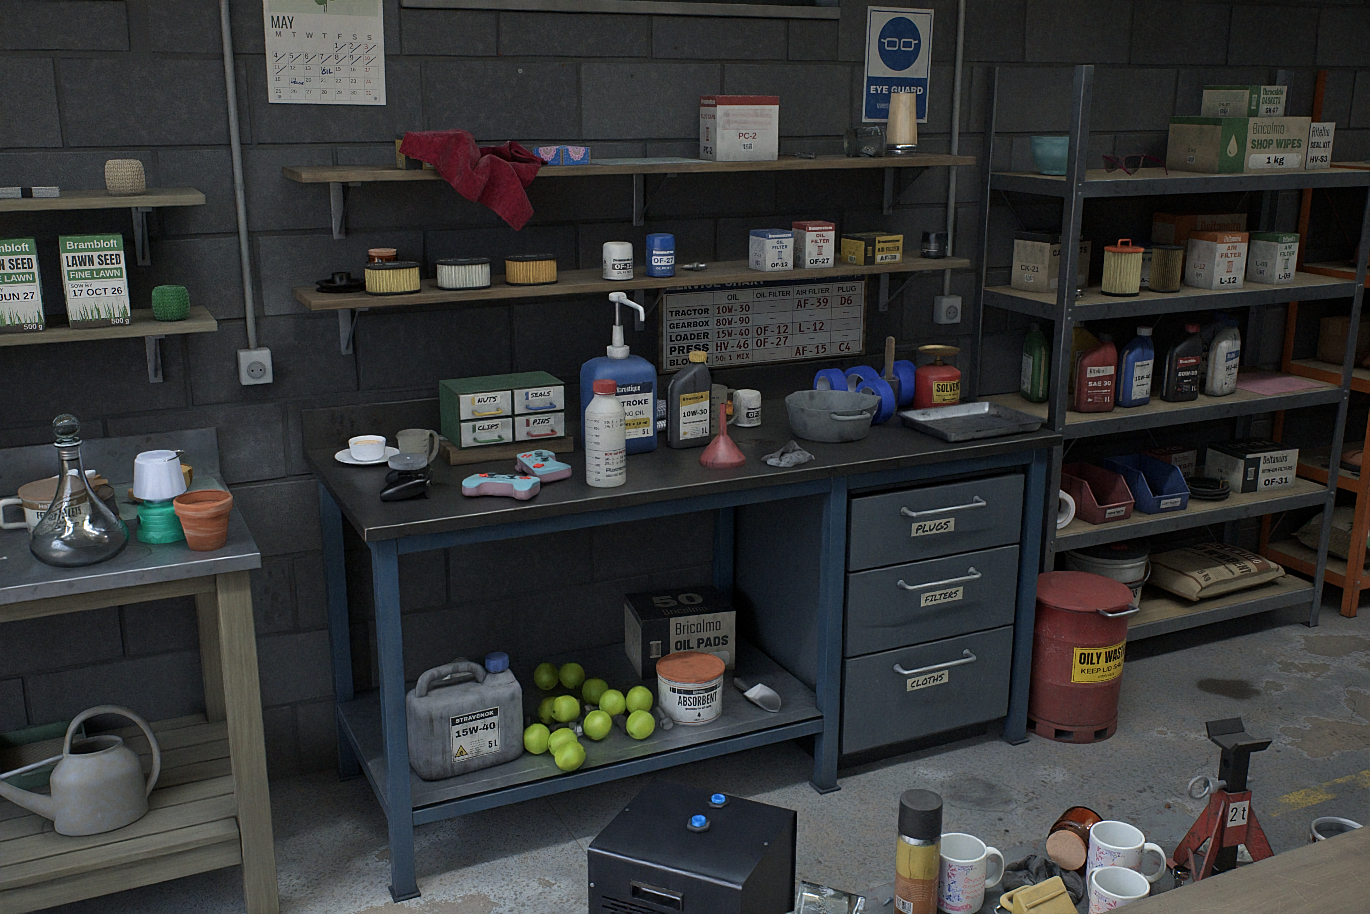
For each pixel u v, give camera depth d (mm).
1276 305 4637
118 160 2766
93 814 2763
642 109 3458
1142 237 4297
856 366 3912
